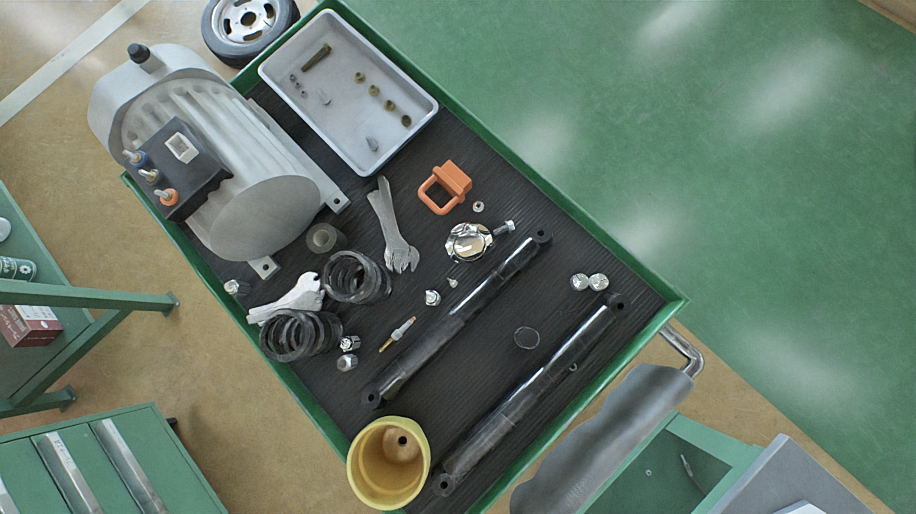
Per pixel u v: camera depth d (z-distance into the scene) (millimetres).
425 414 534
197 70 481
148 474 1084
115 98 450
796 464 646
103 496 952
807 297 1261
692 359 498
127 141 467
